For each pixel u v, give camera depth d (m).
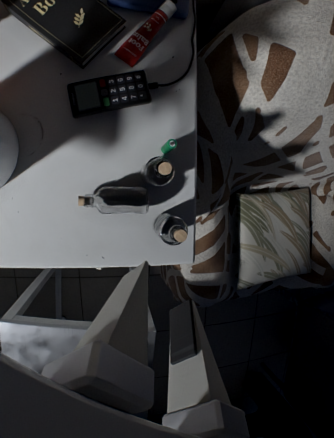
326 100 0.427
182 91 0.374
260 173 0.772
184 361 0.096
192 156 0.388
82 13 0.309
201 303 0.758
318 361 0.992
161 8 0.318
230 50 0.444
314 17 0.354
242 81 0.440
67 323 0.529
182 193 0.391
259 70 0.416
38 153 0.338
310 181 0.849
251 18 0.406
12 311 0.526
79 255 0.366
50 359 0.503
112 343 0.060
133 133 0.365
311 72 0.386
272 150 0.598
